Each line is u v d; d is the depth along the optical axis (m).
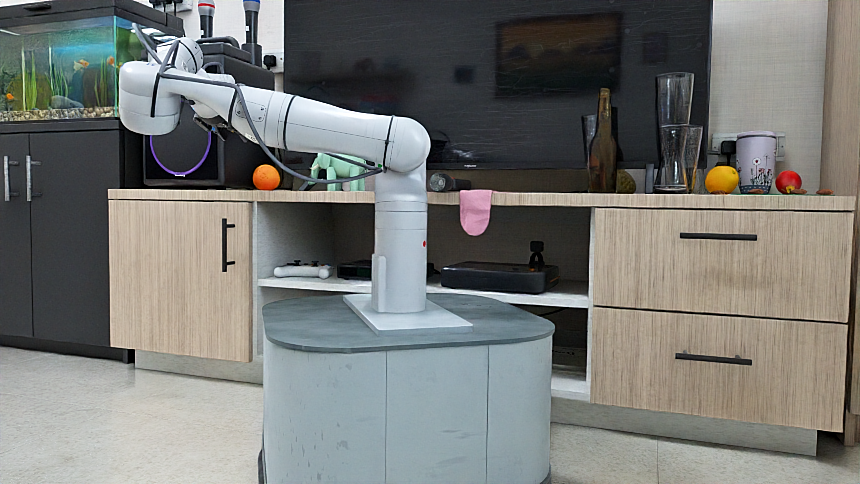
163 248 1.680
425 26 1.613
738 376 1.223
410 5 1.624
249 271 1.596
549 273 1.442
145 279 1.705
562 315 1.795
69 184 1.864
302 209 1.809
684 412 1.260
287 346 0.859
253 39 1.904
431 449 0.880
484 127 1.573
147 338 1.712
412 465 0.873
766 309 1.202
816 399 1.180
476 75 1.574
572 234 1.775
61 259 1.888
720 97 1.632
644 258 1.272
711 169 1.370
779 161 1.571
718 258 1.226
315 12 1.717
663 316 1.264
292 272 1.655
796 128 1.577
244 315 1.603
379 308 1.051
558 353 1.604
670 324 1.261
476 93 1.576
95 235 1.839
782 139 1.565
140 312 1.716
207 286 1.637
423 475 0.879
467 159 1.592
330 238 1.972
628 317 1.287
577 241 1.771
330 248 1.974
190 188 2.075
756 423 1.271
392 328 0.918
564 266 1.787
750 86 1.608
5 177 1.890
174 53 1.092
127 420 1.380
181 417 1.404
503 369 0.907
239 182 1.789
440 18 1.599
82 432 1.306
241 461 1.174
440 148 1.615
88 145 1.832
